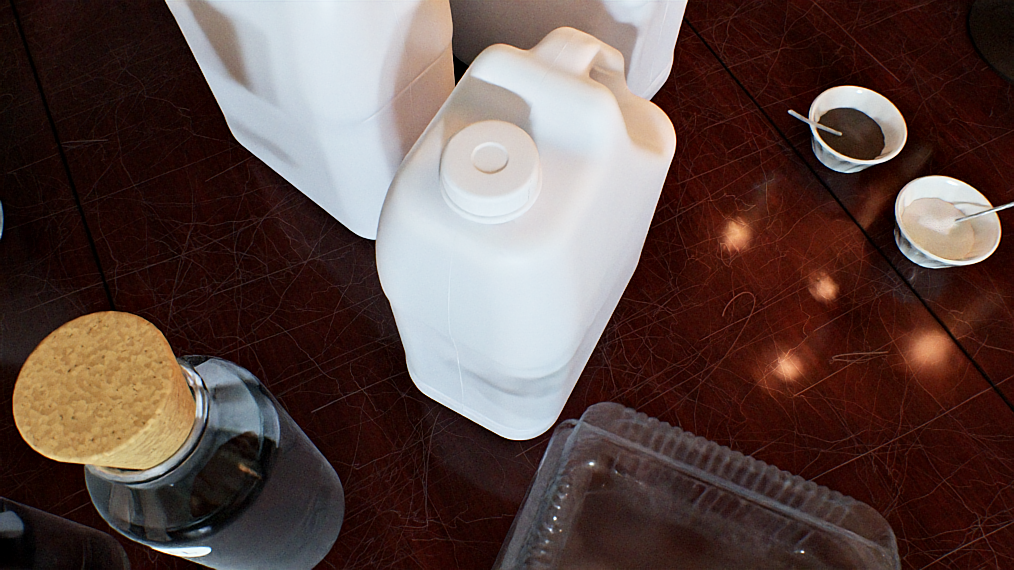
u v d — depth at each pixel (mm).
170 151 658
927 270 611
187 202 636
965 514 528
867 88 692
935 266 598
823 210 635
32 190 640
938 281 606
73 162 653
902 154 660
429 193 345
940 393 566
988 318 593
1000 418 558
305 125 494
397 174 356
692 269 610
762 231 626
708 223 629
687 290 602
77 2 734
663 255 616
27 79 692
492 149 336
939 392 566
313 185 579
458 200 333
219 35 482
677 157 658
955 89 692
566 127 356
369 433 551
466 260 343
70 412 282
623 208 388
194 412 330
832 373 572
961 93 690
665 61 637
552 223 339
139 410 283
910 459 544
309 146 519
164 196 638
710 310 595
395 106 492
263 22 436
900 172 652
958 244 597
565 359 419
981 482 538
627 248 448
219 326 587
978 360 577
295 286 602
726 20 727
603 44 392
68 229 624
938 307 597
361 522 524
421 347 458
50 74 695
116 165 652
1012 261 615
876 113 650
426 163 352
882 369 574
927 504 531
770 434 552
